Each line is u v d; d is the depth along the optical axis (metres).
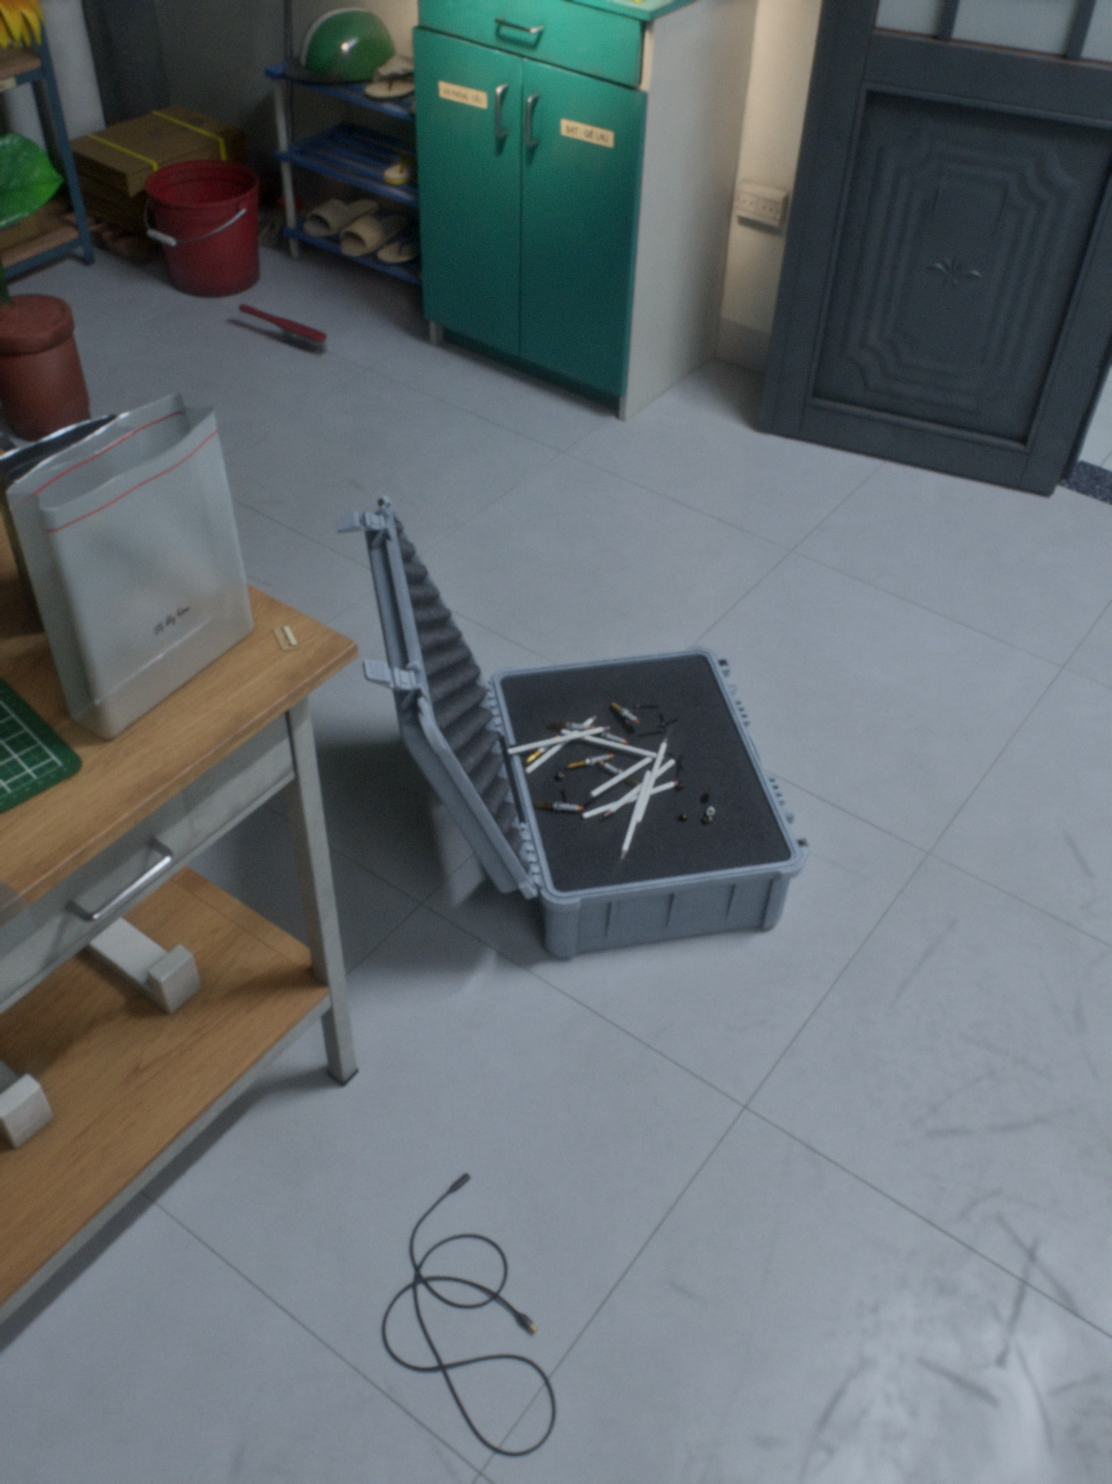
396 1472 1.582
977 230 2.746
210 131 3.818
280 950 1.811
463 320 3.328
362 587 2.752
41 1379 1.643
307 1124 1.896
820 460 3.136
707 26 2.772
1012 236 2.731
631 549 2.871
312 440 3.132
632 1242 1.788
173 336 3.455
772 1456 1.606
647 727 2.263
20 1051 1.690
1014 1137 1.914
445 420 3.211
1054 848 2.305
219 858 2.234
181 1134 1.628
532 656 2.616
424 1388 1.649
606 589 2.771
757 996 2.072
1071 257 2.717
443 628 2.131
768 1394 1.656
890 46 2.570
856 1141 1.903
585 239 2.973
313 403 3.247
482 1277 1.749
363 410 3.231
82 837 1.204
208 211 3.424
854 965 2.118
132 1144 1.605
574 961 2.108
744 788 2.170
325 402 3.252
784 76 2.944
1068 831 2.333
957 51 2.534
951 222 2.755
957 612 2.752
